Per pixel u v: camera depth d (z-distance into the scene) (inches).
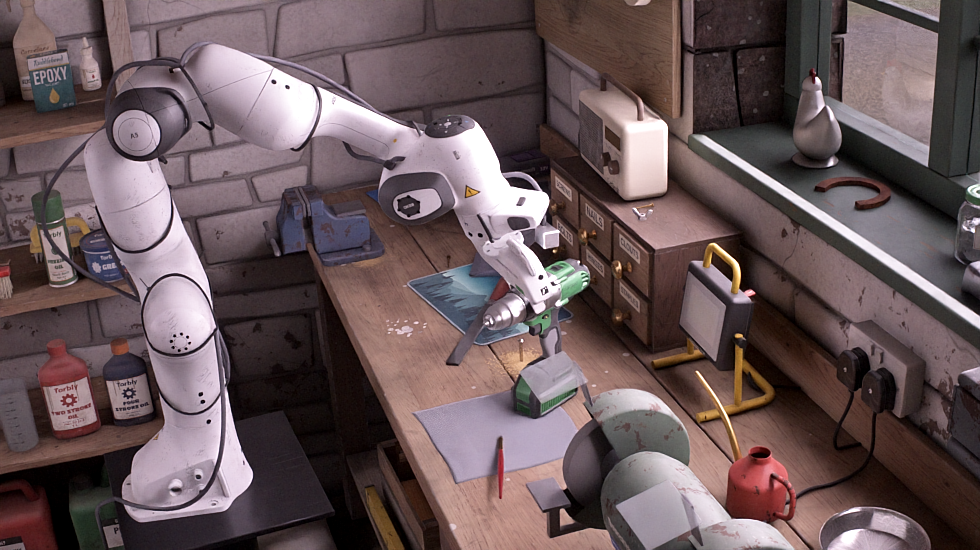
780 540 48.03
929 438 62.19
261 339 115.87
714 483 65.93
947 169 68.75
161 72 63.28
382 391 77.48
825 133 74.18
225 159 107.37
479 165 64.33
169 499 72.93
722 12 82.10
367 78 108.51
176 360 66.91
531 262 65.17
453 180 64.65
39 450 99.74
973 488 57.78
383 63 108.41
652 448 58.50
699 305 73.07
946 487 60.15
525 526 63.51
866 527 60.24
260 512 72.76
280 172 109.66
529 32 111.65
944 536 59.72
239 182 108.81
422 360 80.83
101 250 93.52
